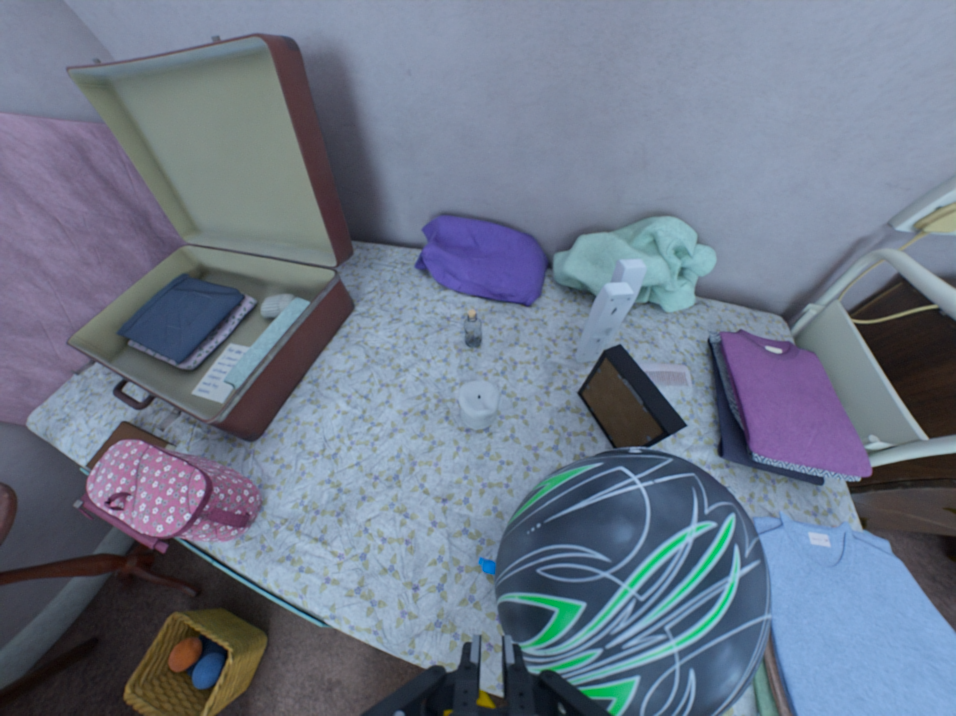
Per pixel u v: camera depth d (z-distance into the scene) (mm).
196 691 595
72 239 577
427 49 469
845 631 273
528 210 691
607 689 162
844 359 498
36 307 545
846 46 313
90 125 565
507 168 621
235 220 686
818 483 398
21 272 516
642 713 154
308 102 416
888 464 455
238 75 419
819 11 300
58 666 623
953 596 676
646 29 365
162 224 760
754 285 648
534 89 482
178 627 643
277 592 383
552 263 800
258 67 402
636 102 449
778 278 610
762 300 672
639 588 176
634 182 562
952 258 448
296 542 413
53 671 617
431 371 589
